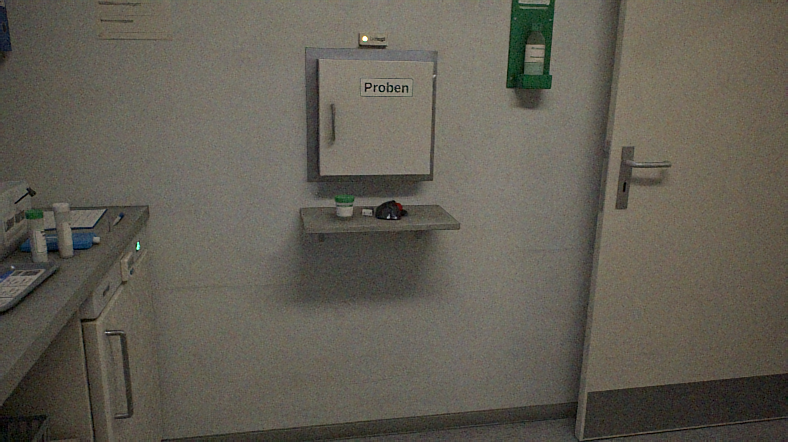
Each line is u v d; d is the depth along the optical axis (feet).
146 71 6.080
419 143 6.489
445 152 6.883
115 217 5.881
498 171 7.062
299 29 6.258
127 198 6.346
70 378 4.551
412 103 6.368
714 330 7.541
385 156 6.453
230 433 7.220
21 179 6.107
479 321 7.503
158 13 5.966
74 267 4.458
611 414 7.525
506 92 6.846
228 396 7.111
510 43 6.690
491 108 6.859
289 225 6.746
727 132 6.883
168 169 6.352
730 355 7.691
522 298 7.539
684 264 7.206
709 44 6.567
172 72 6.128
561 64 6.889
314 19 6.262
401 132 6.422
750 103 6.852
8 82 5.873
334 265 6.962
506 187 7.131
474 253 7.262
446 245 7.167
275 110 6.412
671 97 6.629
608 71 7.017
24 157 6.062
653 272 7.142
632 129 6.627
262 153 6.496
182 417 7.066
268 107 6.391
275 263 6.823
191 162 6.379
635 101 6.552
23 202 5.031
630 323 7.254
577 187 7.307
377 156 6.437
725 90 6.746
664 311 7.313
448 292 7.324
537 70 6.594
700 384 7.701
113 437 4.890
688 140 6.805
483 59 6.703
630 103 6.545
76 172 6.189
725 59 6.652
